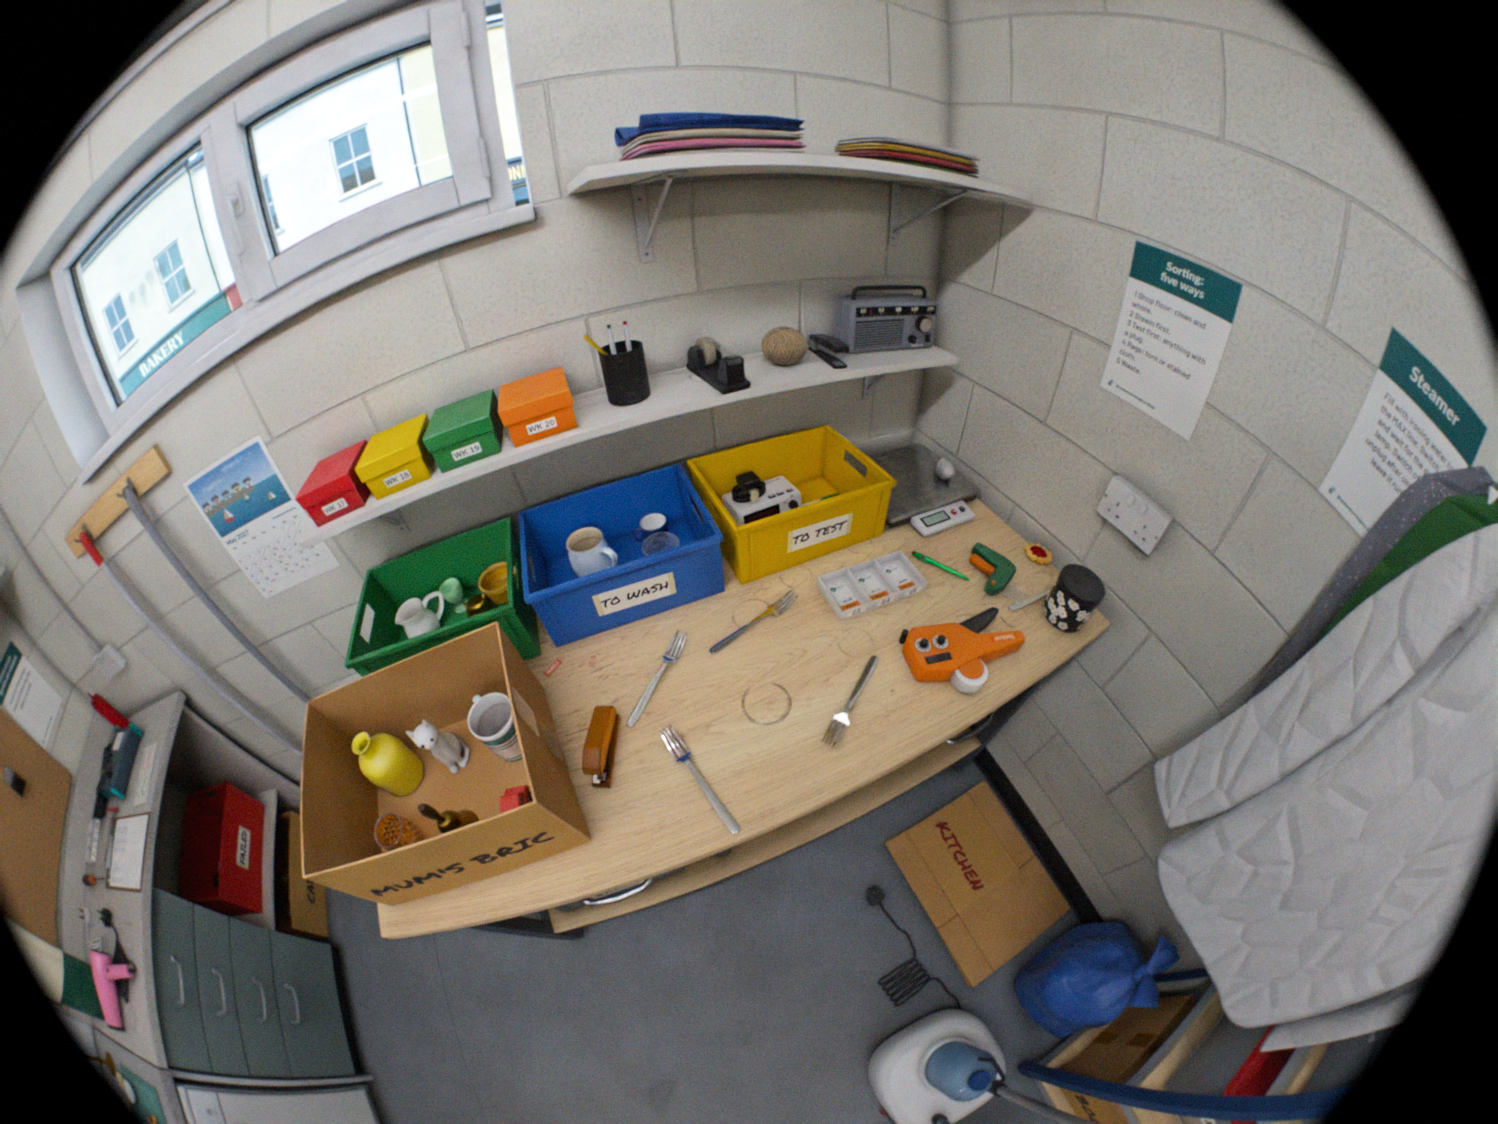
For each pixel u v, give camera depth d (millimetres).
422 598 922
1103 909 902
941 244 869
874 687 749
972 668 712
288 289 506
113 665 520
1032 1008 785
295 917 886
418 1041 798
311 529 621
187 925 401
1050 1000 697
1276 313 285
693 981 1038
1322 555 327
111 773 428
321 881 375
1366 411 192
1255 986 193
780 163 450
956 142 659
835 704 734
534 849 537
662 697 763
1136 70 232
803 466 1118
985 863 1178
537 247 622
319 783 484
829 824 1139
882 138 505
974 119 582
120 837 361
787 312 886
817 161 459
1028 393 845
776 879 1248
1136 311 528
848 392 1090
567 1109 721
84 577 390
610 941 1123
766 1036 911
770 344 817
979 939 1015
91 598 424
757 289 827
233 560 671
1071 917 1005
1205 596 574
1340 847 142
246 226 362
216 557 641
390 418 701
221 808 937
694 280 771
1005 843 1211
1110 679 843
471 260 588
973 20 391
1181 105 215
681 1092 789
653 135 407
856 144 549
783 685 766
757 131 436
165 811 716
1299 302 238
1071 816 1028
